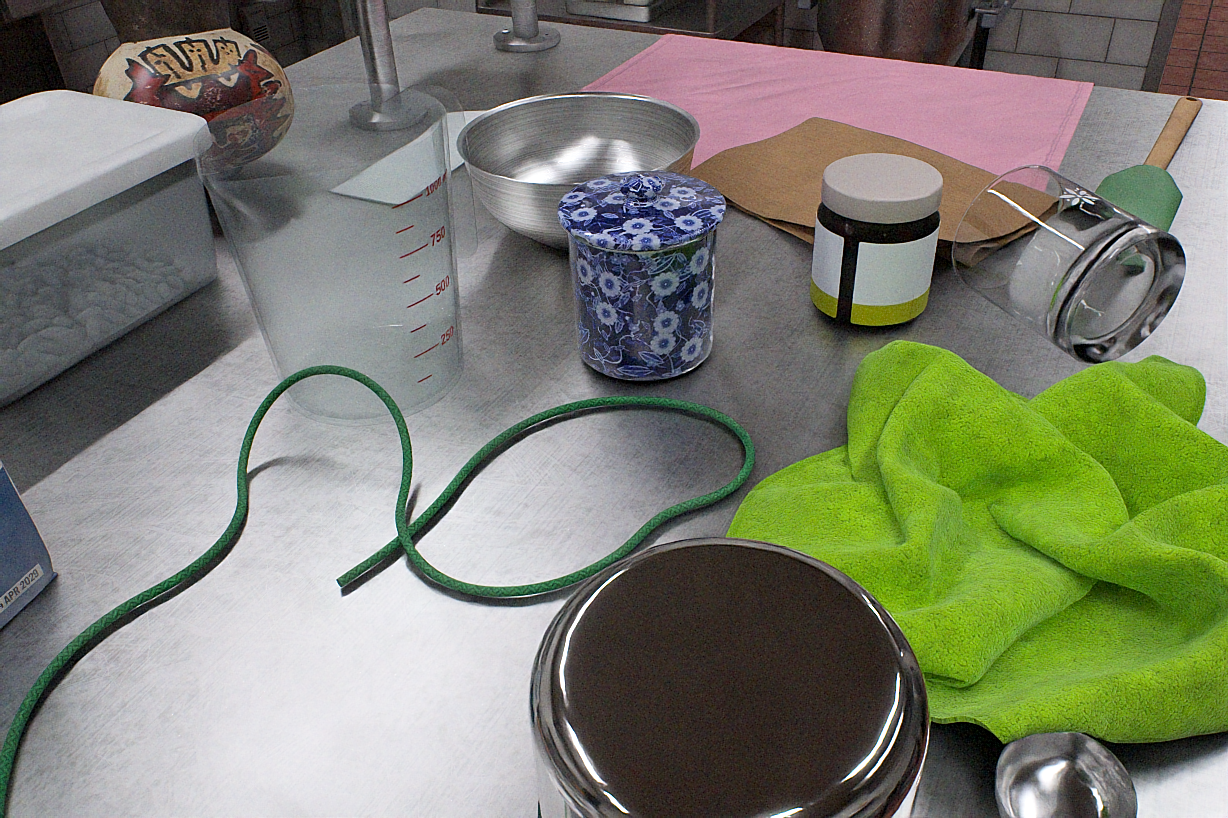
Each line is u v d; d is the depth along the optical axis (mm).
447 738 383
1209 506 409
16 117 655
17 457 532
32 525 441
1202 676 348
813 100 901
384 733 386
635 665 163
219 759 379
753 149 787
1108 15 2313
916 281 581
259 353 604
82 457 530
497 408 550
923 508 422
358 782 369
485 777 369
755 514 465
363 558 462
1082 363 562
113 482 512
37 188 551
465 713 391
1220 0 4084
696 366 568
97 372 594
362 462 517
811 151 773
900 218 553
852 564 412
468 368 582
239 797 366
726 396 551
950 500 431
